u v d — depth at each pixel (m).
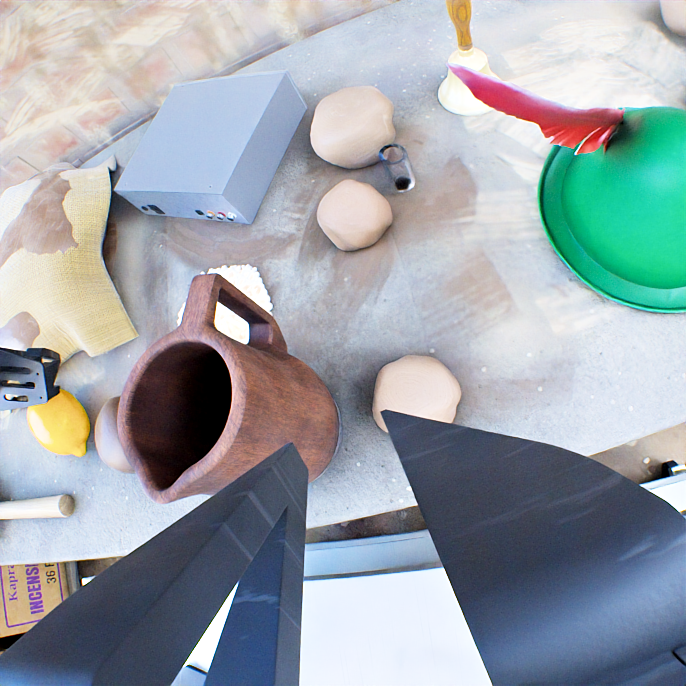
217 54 0.607
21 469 0.544
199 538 0.061
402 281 0.430
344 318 0.439
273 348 0.358
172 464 0.287
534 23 0.472
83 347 0.513
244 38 0.593
